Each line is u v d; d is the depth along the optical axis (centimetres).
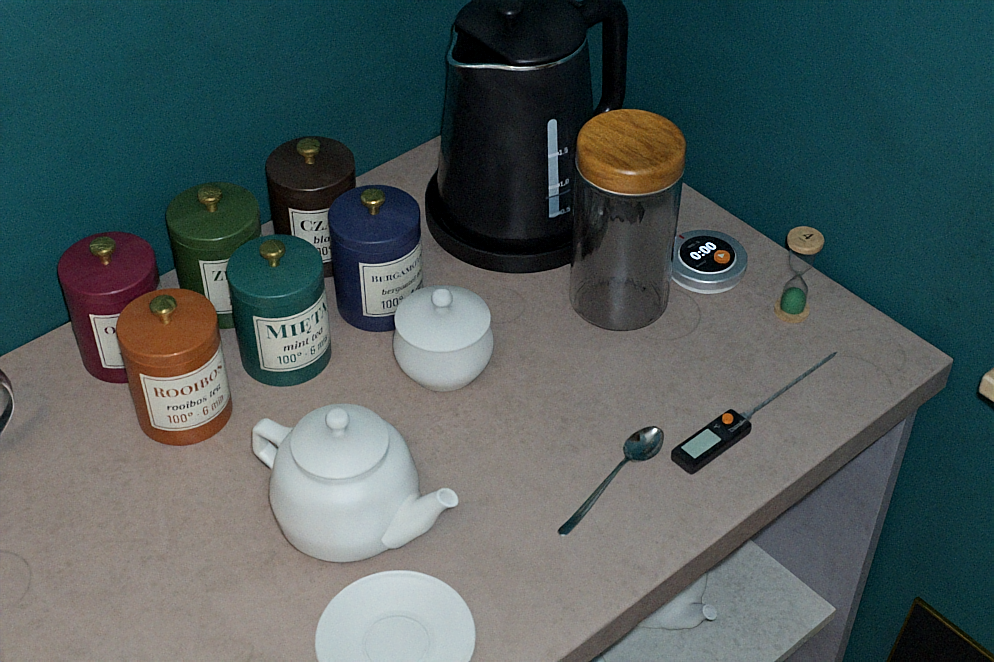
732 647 155.7
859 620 161.6
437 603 109.7
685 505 118.1
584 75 130.2
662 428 124.1
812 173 134.7
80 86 120.7
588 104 132.7
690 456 120.0
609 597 111.6
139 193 131.1
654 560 114.1
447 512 117.5
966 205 122.3
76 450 122.1
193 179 134.5
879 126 125.7
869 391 127.3
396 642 107.9
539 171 132.3
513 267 137.5
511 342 131.6
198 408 119.9
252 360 126.1
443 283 137.2
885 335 132.4
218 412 122.1
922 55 118.6
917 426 139.6
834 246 137.0
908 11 117.6
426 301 124.6
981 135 117.7
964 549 142.6
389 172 149.3
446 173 137.0
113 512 117.4
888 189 128.3
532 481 119.9
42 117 119.8
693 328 132.9
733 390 127.4
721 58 137.1
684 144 121.9
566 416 125.1
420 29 143.9
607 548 115.0
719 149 143.3
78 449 122.2
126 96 124.4
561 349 130.9
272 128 137.7
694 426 124.3
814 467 121.5
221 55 128.9
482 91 128.0
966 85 116.6
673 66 142.8
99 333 123.2
